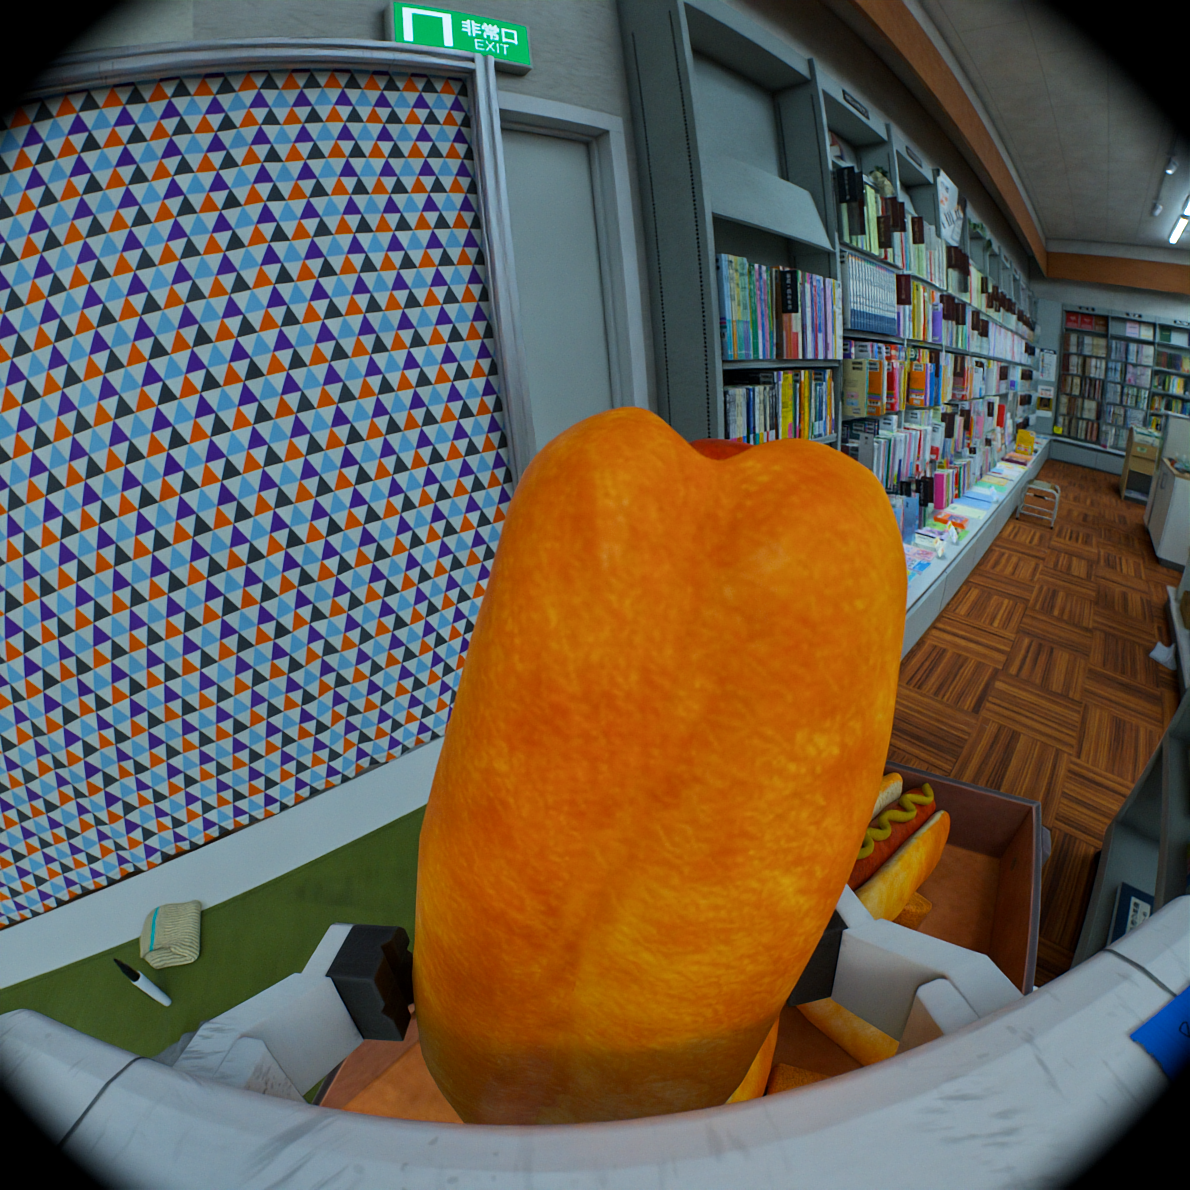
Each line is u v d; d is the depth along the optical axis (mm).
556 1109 60
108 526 420
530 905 54
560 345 1361
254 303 449
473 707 60
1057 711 1683
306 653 620
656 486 51
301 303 484
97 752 461
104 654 448
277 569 567
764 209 1303
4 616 353
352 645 653
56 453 361
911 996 55
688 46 897
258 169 385
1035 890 173
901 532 2336
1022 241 4844
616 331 1420
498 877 55
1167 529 2574
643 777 53
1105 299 4767
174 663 507
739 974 52
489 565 755
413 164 491
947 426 2523
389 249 522
